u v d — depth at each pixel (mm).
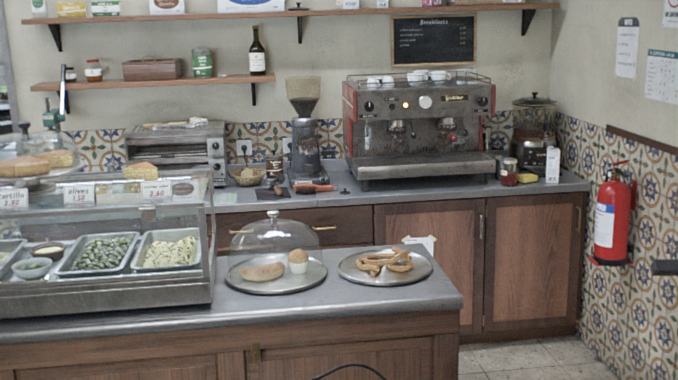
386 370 1964
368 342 1939
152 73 3710
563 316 3899
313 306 1861
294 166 3914
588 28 3671
